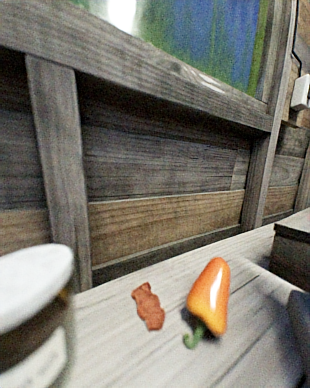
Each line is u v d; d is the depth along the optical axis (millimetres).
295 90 381
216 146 344
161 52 216
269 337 147
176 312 169
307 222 233
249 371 122
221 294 149
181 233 349
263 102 373
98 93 194
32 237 196
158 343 140
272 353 134
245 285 212
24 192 187
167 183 299
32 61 135
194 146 310
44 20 134
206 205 370
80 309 172
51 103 146
